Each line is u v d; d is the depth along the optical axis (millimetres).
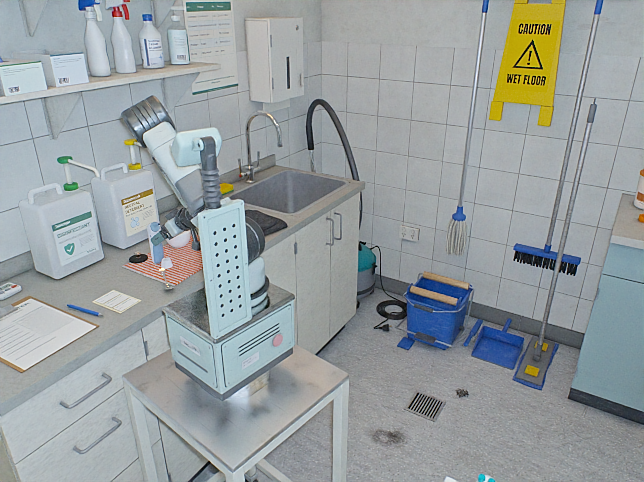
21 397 1203
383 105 2878
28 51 1553
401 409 2382
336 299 2622
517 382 2548
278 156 2833
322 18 2880
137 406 1421
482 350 2771
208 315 1222
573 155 2456
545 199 2600
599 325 2166
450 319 2666
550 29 2235
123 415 1532
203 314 1226
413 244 3107
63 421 1352
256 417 1249
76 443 1406
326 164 3229
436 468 2085
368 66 2840
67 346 1353
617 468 2086
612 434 2247
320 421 2315
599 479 2038
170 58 1917
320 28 2897
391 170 3002
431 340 2690
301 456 2139
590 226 2533
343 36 2853
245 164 2605
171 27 2021
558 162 2503
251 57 2413
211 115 2319
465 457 2135
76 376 1355
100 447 1484
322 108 3094
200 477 2046
